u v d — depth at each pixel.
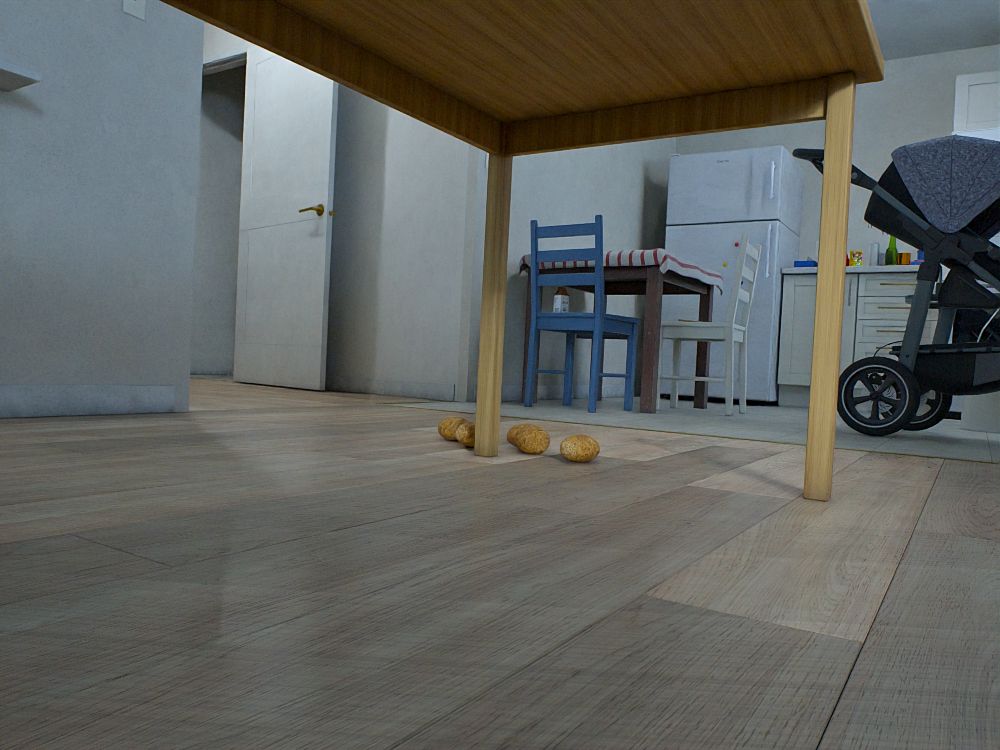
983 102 4.565
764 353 4.866
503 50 1.256
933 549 0.957
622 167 5.130
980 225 2.997
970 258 2.651
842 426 3.295
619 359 5.277
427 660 0.531
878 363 2.805
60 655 0.505
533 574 0.761
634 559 0.840
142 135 2.235
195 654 0.520
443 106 1.466
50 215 2.028
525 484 1.318
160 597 0.633
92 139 2.110
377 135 4.048
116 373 2.214
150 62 2.241
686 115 1.427
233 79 5.676
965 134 4.518
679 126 1.435
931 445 2.531
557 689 0.494
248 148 4.518
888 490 1.452
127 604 0.612
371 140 4.071
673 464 1.694
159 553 0.766
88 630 0.552
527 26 1.160
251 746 0.403
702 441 2.282
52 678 0.470
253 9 1.081
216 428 1.971
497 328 1.658
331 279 4.233
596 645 0.575
